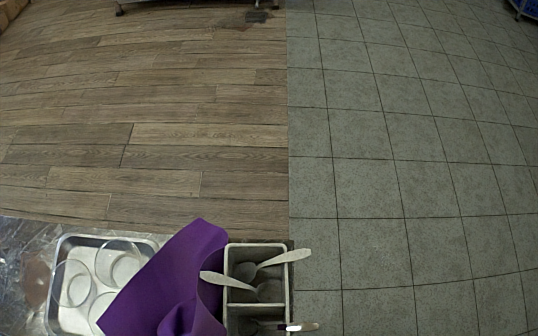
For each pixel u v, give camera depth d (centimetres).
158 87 182.5
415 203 148.3
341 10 230.9
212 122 169.5
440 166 159.8
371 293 126.3
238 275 49.1
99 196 145.1
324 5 233.5
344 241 138.2
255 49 201.4
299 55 199.4
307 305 123.7
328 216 144.2
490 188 153.5
